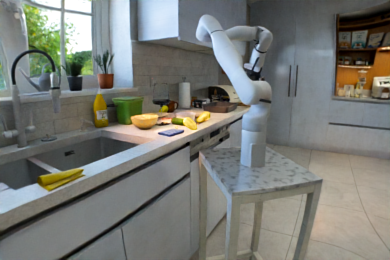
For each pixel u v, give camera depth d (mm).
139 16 1561
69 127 1215
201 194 1095
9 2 1077
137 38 1598
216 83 2820
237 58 882
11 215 466
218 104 2084
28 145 945
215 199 1590
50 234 566
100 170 703
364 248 1469
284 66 3604
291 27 3429
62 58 1404
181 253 1238
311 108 3506
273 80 3733
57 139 1052
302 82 3507
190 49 2138
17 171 870
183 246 1250
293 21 3392
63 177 614
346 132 3278
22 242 509
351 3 2946
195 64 2323
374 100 2982
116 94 1478
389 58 3254
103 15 1568
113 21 1591
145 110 1735
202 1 1647
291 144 3825
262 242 1597
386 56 3264
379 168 2752
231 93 2419
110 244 771
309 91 3477
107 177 715
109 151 1248
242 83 833
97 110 1268
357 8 2924
